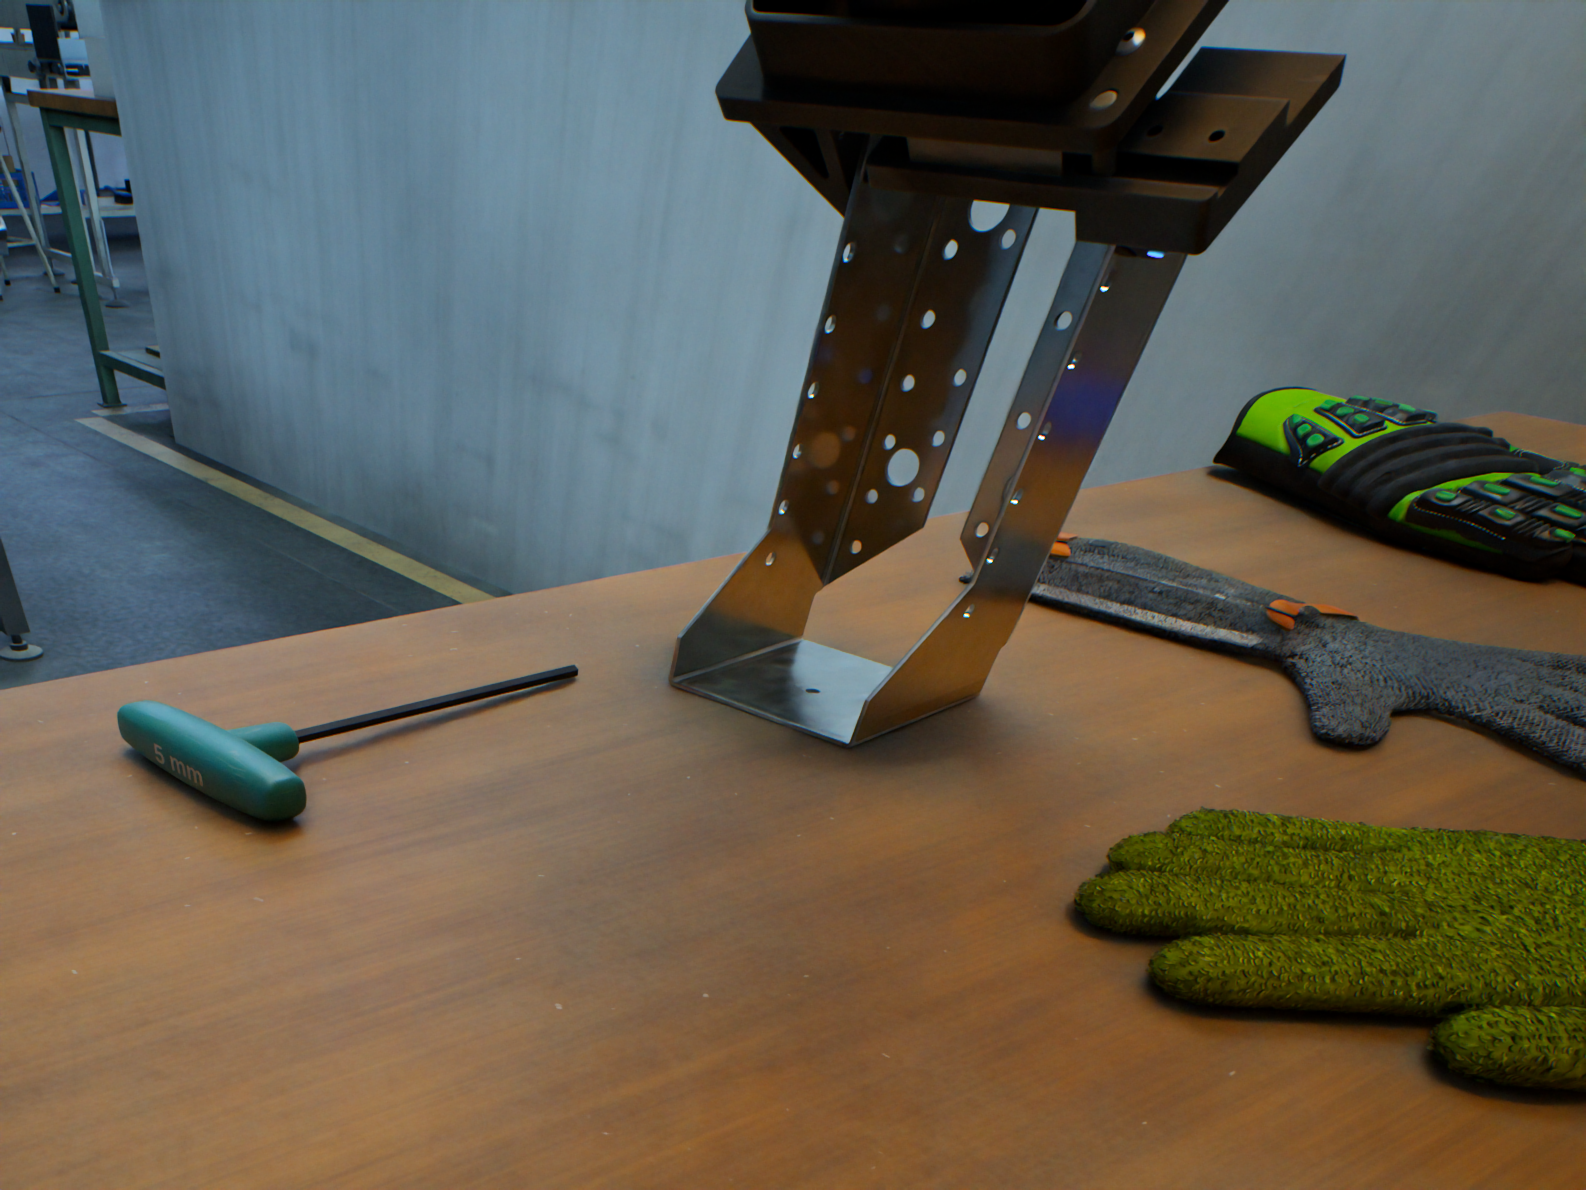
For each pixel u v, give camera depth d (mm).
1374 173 1268
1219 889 314
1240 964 292
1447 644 466
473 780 383
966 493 1801
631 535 2382
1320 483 601
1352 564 561
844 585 524
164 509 3173
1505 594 535
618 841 356
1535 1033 272
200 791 370
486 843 354
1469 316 1269
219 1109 266
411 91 2222
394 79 2239
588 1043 286
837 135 317
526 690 435
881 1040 289
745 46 288
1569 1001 291
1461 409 1313
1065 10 251
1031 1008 300
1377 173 1266
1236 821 348
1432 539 564
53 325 4938
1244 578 543
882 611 502
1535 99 1153
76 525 3059
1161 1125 269
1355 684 435
